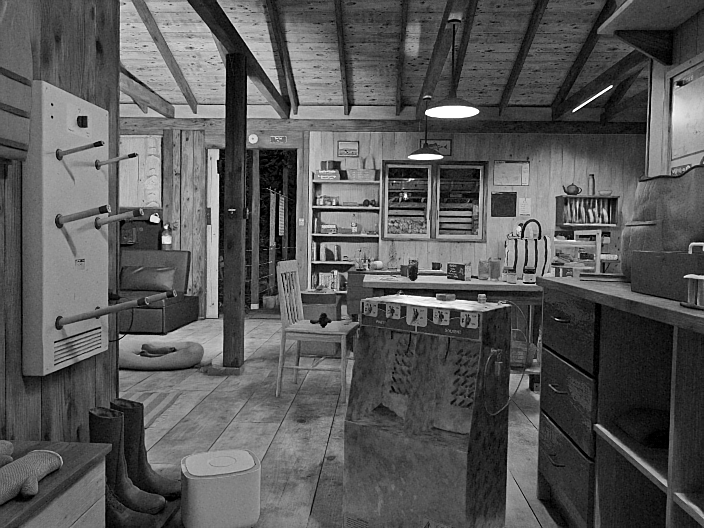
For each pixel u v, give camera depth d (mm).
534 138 6707
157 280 6304
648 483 1738
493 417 1789
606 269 6645
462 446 1737
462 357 1939
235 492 1953
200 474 1940
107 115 2214
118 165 2471
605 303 1592
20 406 1827
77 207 2007
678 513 1271
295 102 6655
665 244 1723
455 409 1913
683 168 2066
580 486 1823
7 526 1149
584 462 1793
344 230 6601
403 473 1776
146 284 6303
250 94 6697
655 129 2306
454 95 3670
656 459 1454
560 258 4688
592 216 6500
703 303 1234
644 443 1535
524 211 6741
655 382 1725
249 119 6824
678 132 2106
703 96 1947
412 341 2066
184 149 6914
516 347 3617
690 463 1265
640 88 6338
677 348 1257
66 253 1941
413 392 1830
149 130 6885
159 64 6209
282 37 5697
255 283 8090
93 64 2248
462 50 5611
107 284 2241
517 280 3758
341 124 6776
